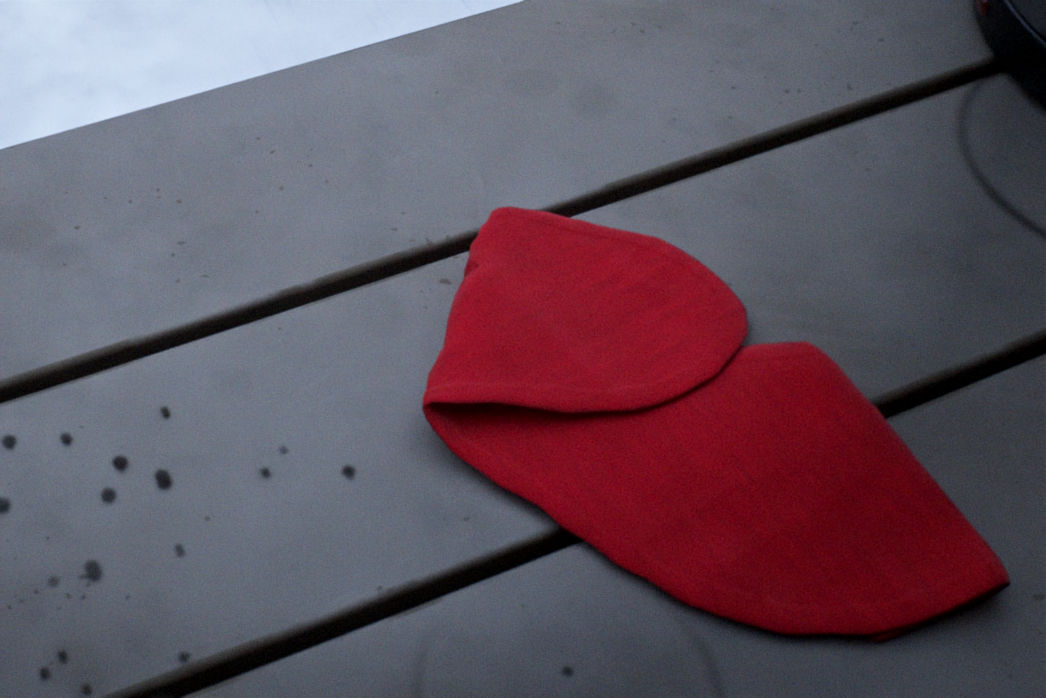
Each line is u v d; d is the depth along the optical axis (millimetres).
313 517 371
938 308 413
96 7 760
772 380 388
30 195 459
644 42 503
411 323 416
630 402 387
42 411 398
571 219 438
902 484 361
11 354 413
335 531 368
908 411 388
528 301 408
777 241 434
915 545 350
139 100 706
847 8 513
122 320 421
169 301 426
